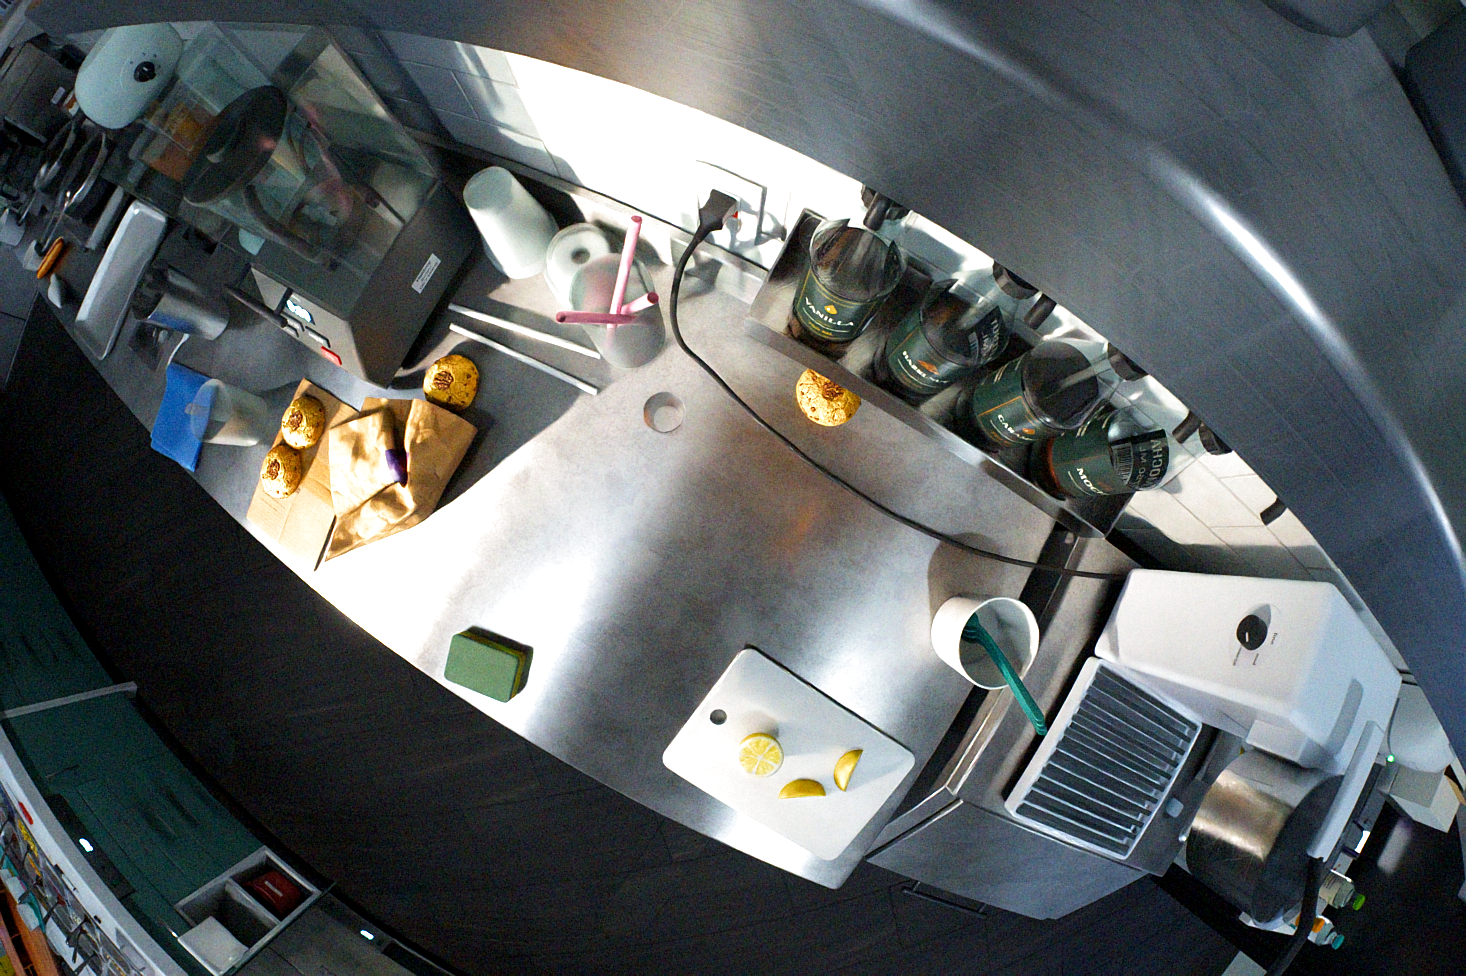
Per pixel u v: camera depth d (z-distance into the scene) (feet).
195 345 2.456
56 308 2.491
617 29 0.182
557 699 2.386
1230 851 1.106
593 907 5.232
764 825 2.331
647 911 5.225
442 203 2.010
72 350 5.502
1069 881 2.423
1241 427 0.195
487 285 2.451
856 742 2.343
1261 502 1.424
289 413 2.339
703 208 1.684
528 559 2.407
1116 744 2.138
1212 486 1.582
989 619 2.381
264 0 0.201
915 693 2.381
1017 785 2.139
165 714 5.299
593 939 5.212
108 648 5.330
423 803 5.271
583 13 0.177
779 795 2.325
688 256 1.709
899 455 2.416
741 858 5.247
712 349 2.435
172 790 4.459
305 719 5.303
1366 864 2.191
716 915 5.222
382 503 2.212
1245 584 1.446
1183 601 1.737
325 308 1.886
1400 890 1.642
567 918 5.222
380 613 2.401
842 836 2.327
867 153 0.197
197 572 5.364
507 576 2.405
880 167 0.201
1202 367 0.184
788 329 1.889
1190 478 1.648
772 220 1.783
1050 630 2.224
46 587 4.915
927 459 2.415
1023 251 0.200
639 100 1.427
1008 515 2.406
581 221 2.406
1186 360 0.188
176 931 2.928
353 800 5.270
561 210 2.378
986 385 1.632
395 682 5.319
